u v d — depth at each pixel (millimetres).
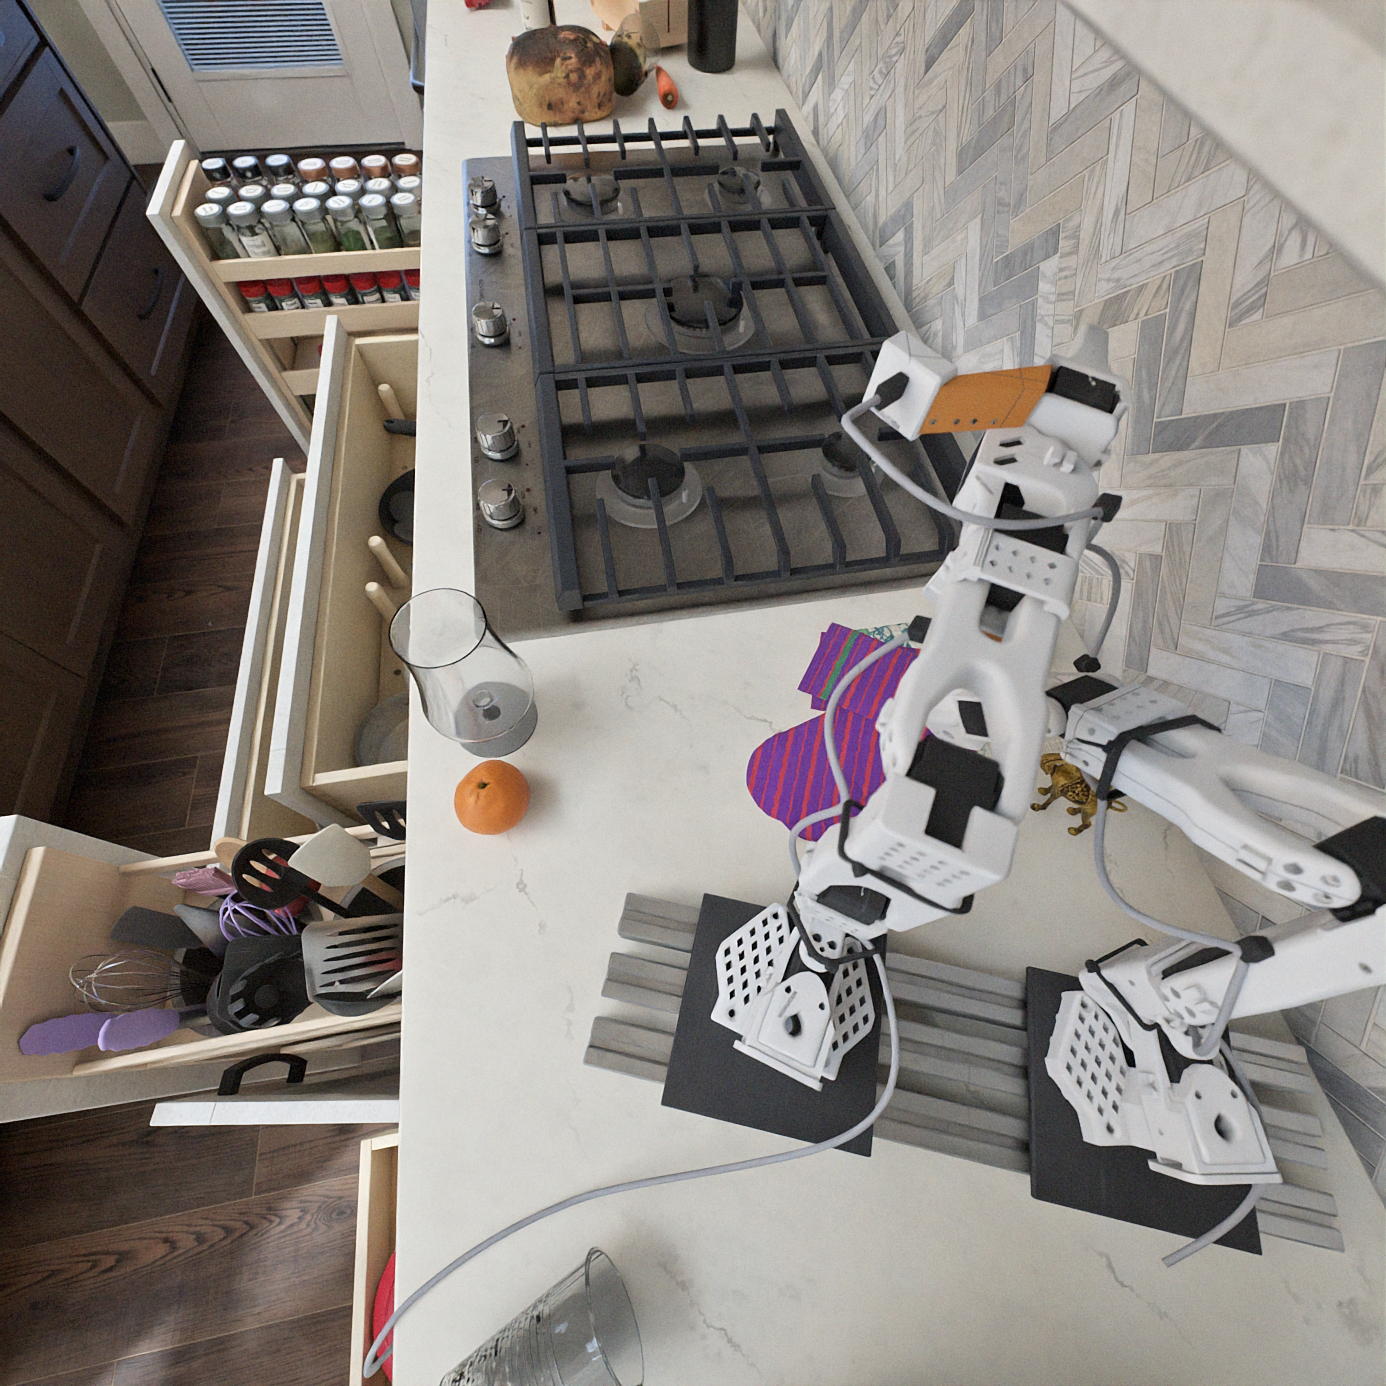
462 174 958
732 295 789
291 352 1366
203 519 1810
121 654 1604
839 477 681
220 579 1718
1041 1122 400
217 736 1511
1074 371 319
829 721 301
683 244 884
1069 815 531
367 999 605
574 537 597
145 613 1661
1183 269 454
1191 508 476
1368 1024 408
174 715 1533
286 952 638
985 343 687
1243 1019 464
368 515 1095
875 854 252
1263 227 399
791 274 782
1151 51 128
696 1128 423
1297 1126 408
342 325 1151
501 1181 407
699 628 604
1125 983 363
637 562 628
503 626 589
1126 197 491
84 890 605
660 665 584
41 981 551
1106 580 568
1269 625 432
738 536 647
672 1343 374
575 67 982
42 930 559
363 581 1029
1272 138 109
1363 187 98
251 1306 1055
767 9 1166
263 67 2514
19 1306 1046
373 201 1095
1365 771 388
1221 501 452
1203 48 118
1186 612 493
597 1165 412
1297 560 409
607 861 501
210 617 1662
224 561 1745
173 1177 1129
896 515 667
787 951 387
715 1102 399
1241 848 258
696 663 586
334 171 1124
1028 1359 376
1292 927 287
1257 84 110
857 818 276
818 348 720
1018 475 307
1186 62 121
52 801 1311
